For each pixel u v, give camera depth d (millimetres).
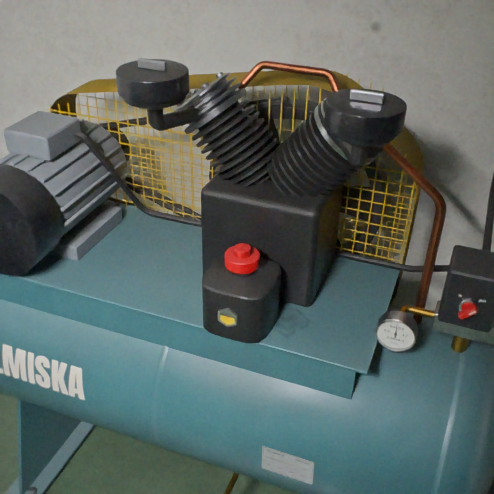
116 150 1196
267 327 974
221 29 1310
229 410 1047
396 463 969
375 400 985
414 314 1073
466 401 965
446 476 950
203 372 1060
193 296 1065
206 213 1010
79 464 1534
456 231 1360
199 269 1131
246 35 1297
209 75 1177
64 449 1543
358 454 987
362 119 754
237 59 1332
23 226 994
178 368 1073
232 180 1009
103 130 1207
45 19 1449
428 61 1196
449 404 963
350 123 763
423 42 1182
